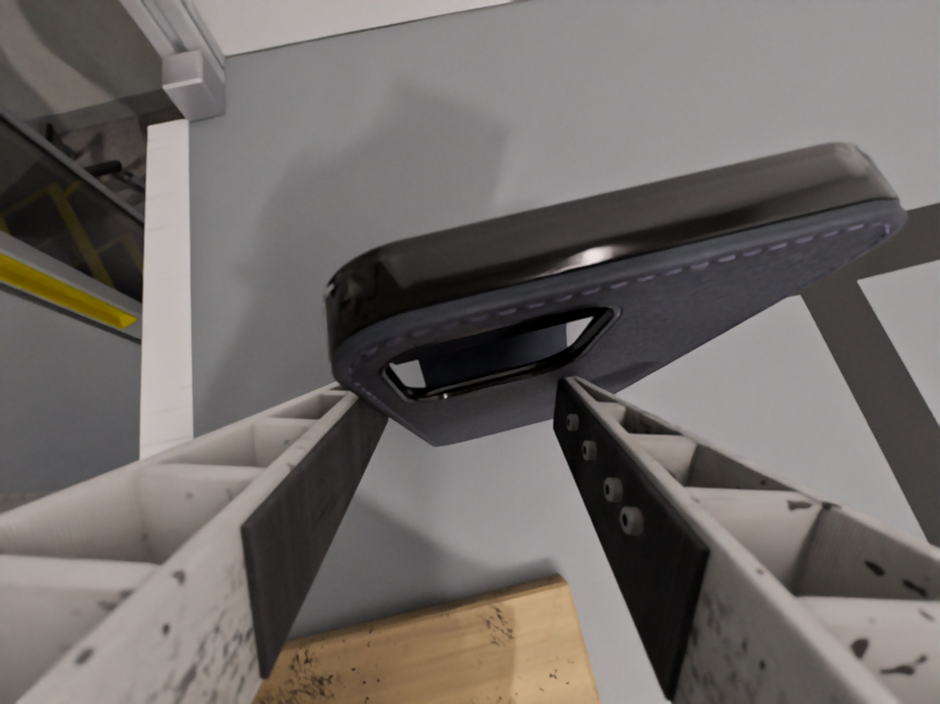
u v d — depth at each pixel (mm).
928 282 222
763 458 197
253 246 242
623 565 53
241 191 254
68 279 499
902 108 259
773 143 254
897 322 215
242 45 286
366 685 161
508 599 169
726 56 277
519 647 164
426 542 190
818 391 206
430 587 184
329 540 59
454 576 185
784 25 285
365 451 79
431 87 276
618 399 78
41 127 1256
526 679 160
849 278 224
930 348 211
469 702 158
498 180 251
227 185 256
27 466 697
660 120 262
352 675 162
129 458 878
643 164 251
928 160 247
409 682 161
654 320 64
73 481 813
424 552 188
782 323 217
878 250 228
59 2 1087
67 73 1246
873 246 56
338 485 62
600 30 288
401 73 281
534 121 264
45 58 1195
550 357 83
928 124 255
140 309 619
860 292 221
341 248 239
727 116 261
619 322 60
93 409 694
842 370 208
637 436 60
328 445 57
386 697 160
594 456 66
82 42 1183
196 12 259
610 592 181
